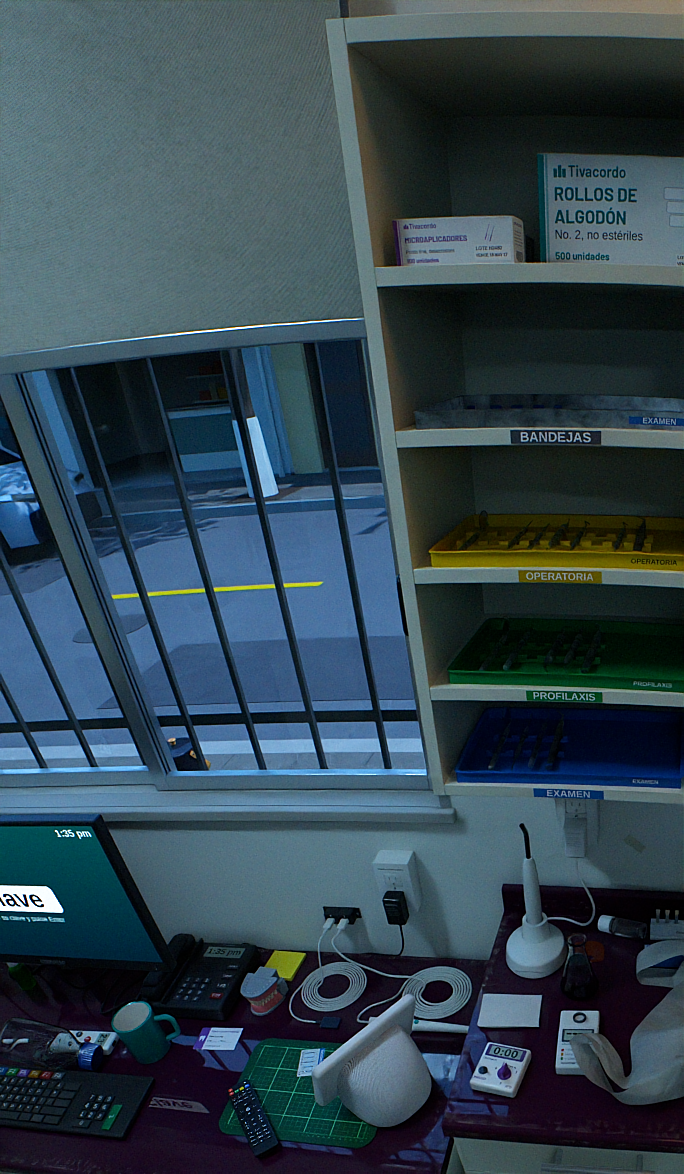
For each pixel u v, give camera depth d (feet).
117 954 3.976
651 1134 3.597
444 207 2.172
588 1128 3.601
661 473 2.947
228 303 2.336
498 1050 3.810
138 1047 4.153
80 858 3.470
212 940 5.055
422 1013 4.689
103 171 1.997
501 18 1.388
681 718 3.544
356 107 1.517
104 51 1.760
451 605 2.925
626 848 4.441
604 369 2.649
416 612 2.571
